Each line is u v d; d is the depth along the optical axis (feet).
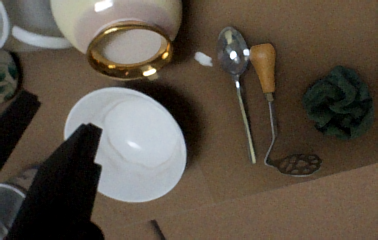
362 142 1.200
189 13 1.099
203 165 1.270
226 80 1.161
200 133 1.229
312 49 1.110
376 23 1.071
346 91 1.052
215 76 1.159
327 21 1.079
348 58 1.111
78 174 0.288
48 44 0.876
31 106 0.299
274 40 1.109
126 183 1.132
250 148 1.215
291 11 1.077
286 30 1.096
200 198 1.316
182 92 1.185
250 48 1.122
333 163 1.232
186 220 2.510
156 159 1.210
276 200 2.404
